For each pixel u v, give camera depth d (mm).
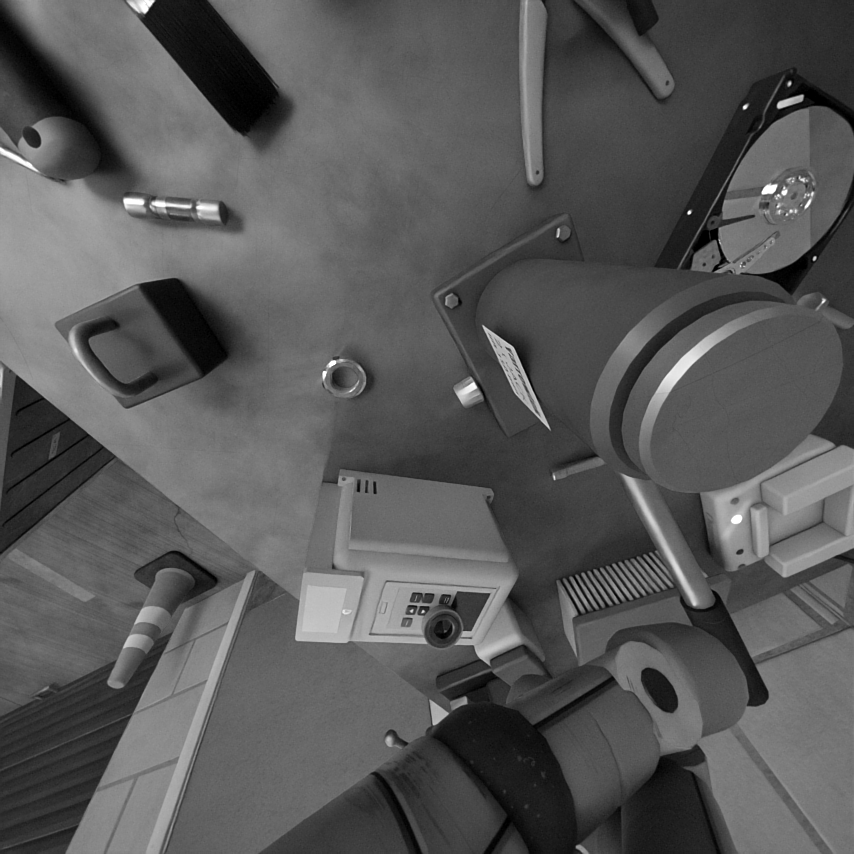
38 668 1791
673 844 57
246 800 823
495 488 335
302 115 192
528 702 67
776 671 553
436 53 185
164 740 1097
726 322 86
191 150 194
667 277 107
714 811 67
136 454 280
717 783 498
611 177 222
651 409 94
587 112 204
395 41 181
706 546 413
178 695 1226
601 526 376
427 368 271
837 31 195
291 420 280
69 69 172
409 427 294
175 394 260
